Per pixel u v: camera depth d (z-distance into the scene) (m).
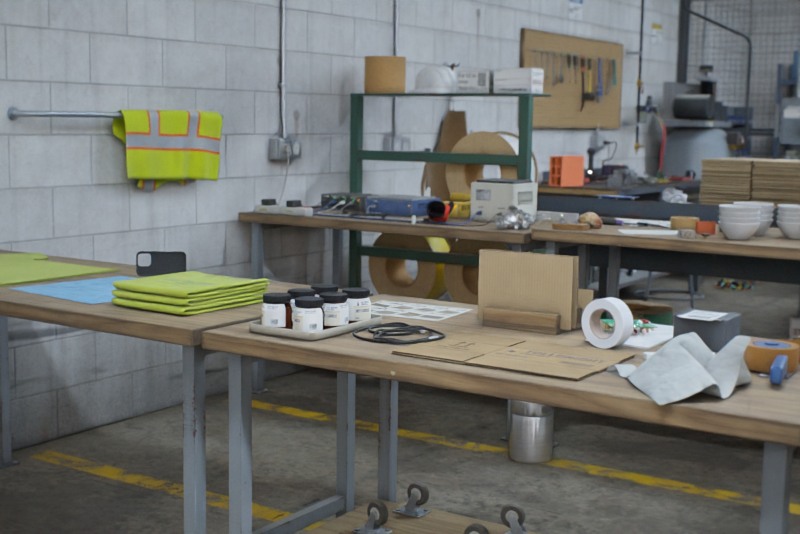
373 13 6.235
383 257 5.970
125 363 4.923
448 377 2.323
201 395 2.817
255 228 5.387
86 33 4.598
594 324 2.591
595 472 4.311
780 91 11.262
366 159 5.968
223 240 5.378
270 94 5.574
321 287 2.816
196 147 5.034
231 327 2.748
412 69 6.603
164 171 4.888
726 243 4.101
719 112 9.800
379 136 6.380
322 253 6.030
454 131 6.894
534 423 4.382
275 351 2.572
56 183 4.534
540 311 2.749
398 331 2.694
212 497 3.962
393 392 3.266
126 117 4.677
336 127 6.041
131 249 4.897
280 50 5.609
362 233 6.321
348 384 3.339
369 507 2.950
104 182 4.741
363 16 6.160
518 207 5.017
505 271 2.792
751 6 11.771
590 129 8.727
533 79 5.477
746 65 11.821
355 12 6.097
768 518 2.036
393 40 6.417
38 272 3.624
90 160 4.669
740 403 2.072
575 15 8.338
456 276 5.825
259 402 5.296
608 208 5.245
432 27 6.744
